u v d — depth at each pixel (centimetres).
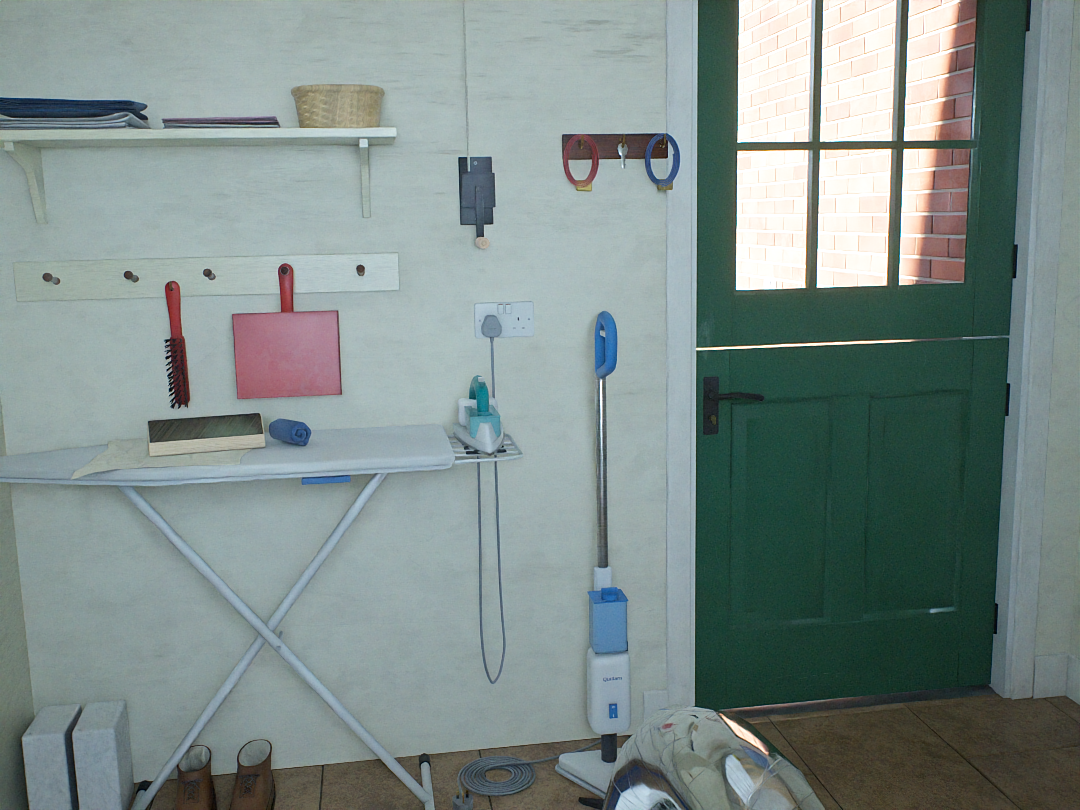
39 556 255.8
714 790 19.5
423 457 225.8
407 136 253.5
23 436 250.7
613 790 27.1
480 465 269.5
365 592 270.1
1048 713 295.6
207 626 265.1
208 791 250.2
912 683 306.5
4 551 246.1
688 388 273.3
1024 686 303.8
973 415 295.7
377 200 254.8
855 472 292.9
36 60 238.1
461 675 277.8
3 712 240.5
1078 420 294.5
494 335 261.2
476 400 242.5
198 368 254.6
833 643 300.4
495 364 265.9
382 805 256.0
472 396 254.0
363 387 261.6
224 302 253.0
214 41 243.3
